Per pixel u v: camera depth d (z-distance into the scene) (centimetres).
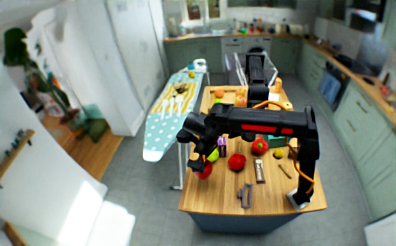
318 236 94.4
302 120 30.4
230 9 299.0
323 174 141.3
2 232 30.9
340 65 152.3
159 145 90.7
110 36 160.0
